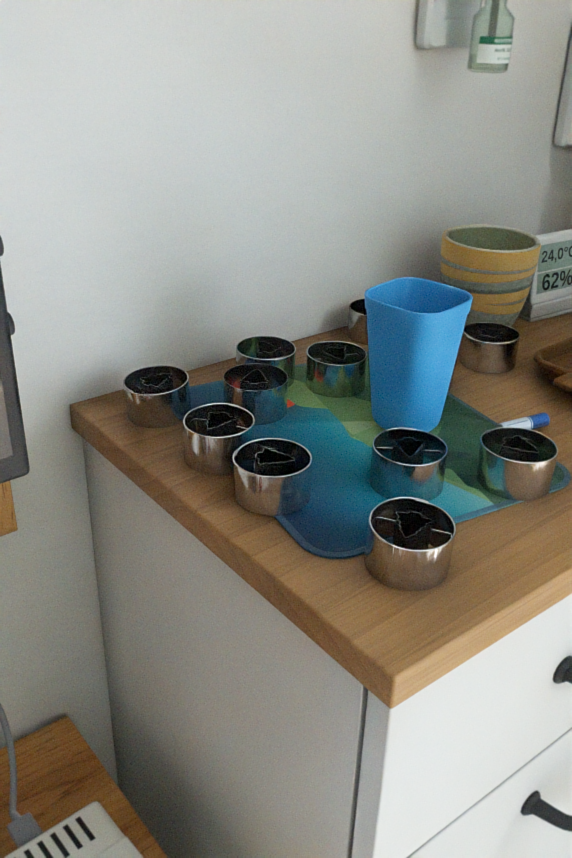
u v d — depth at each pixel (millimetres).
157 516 592
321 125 694
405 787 477
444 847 549
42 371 625
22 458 437
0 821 667
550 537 508
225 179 657
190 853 741
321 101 685
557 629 522
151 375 645
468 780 530
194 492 542
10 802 641
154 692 698
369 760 461
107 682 793
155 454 583
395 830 491
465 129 801
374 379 601
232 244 686
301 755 520
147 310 661
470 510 529
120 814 675
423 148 777
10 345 408
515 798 595
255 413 614
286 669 504
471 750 514
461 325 579
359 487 549
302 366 713
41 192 571
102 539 694
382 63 708
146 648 684
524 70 820
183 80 603
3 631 697
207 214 660
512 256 731
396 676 406
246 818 618
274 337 696
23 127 546
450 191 823
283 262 727
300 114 677
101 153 586
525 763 581
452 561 485
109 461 615
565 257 819
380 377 594
